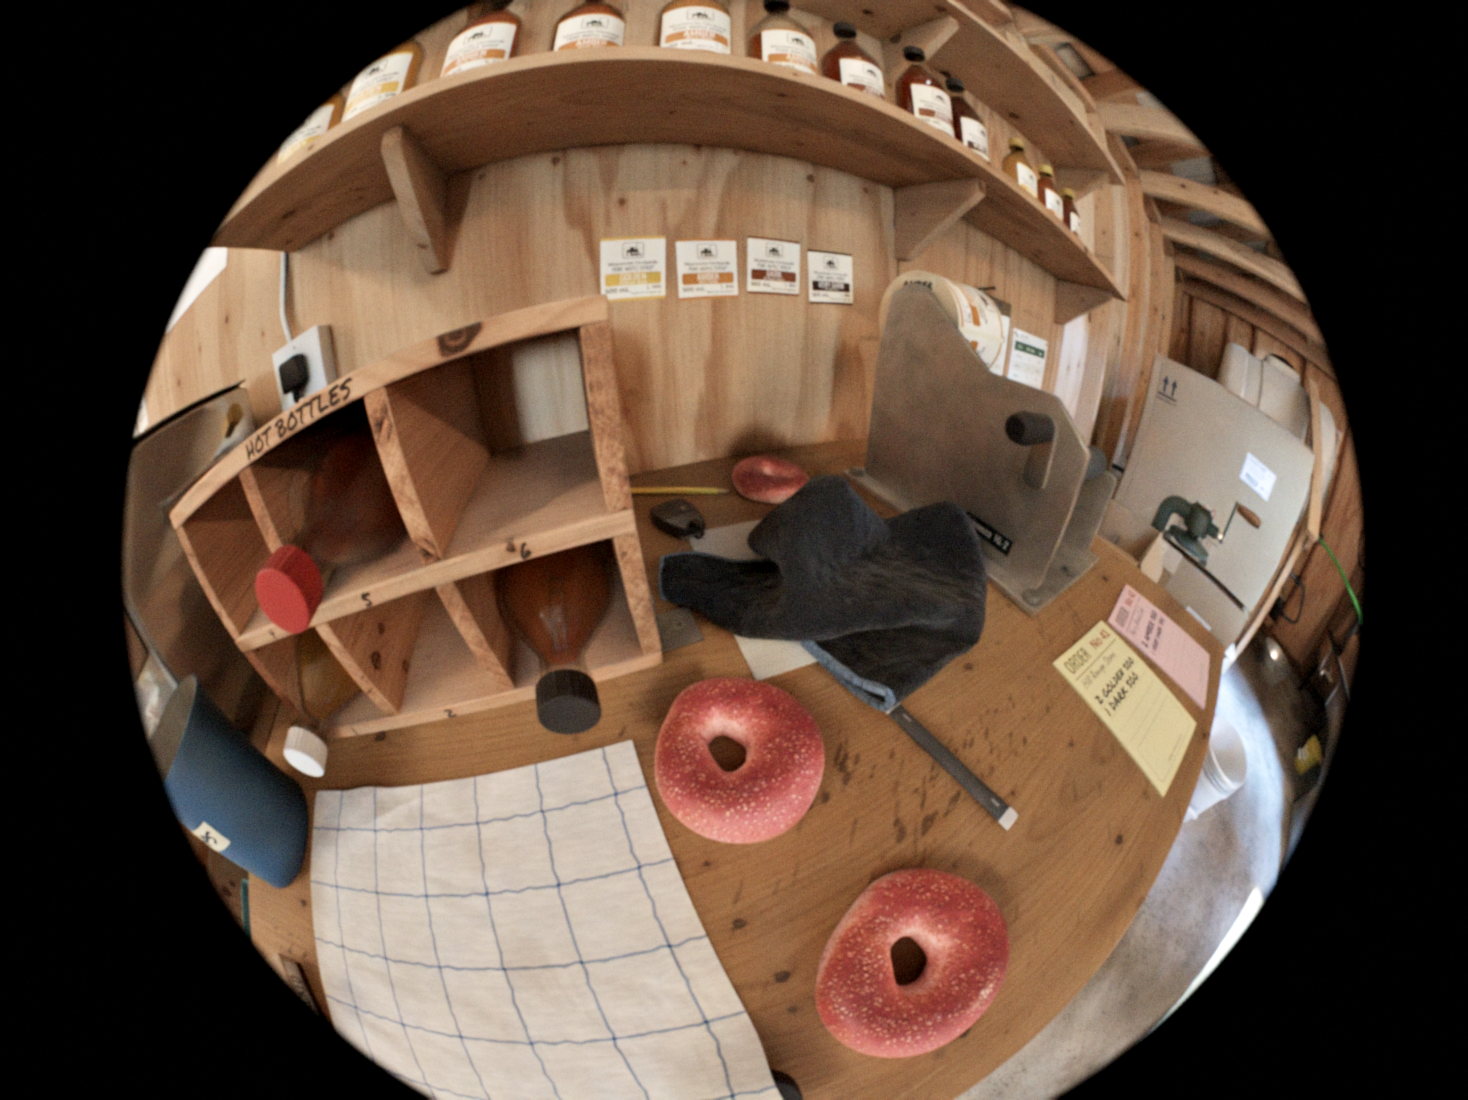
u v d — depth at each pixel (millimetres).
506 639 218
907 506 396
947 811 154
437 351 100
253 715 127
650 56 90
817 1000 77
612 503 172
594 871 132
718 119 204
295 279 123
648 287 364
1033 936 82
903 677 204
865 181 348
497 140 148
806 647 249
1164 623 231
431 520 140
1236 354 622
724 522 385
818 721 208
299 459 107
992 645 245
